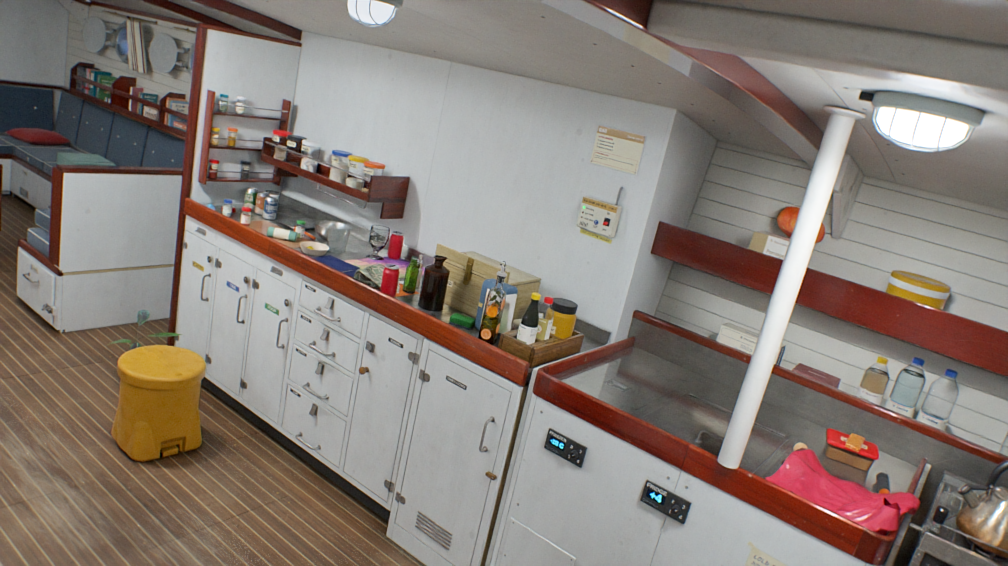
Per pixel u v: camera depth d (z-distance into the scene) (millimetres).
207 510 2846
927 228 2597
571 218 2963
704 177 3078
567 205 2968
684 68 1467
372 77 3571
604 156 2841
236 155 3784
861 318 2442
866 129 1939
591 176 2888
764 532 1980
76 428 3178
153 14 5756
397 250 3446
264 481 3115
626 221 2815
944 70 903
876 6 846
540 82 2989
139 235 4208
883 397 2627
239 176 3840
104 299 4166
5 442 2965
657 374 2714
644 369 2736
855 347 2695
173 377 2999
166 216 4303
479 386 2561
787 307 1870
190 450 3214
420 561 2832
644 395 2486
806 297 2545
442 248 2960
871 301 2418
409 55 3410
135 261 4241
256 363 3403
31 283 4117
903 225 2641
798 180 2863
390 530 2919
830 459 2292
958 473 2305
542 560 2448
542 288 3082
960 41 891
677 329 2846
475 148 3226
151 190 4175
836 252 2762
